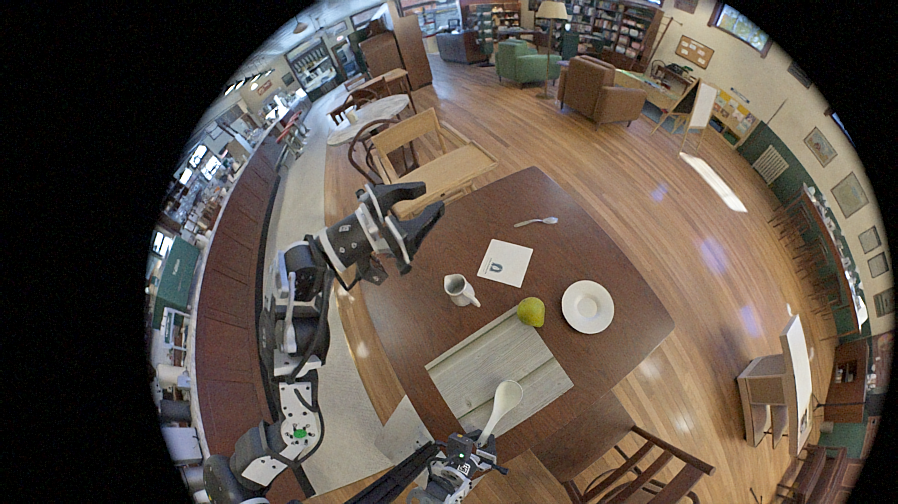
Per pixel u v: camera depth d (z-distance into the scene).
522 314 0.502
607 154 1.741
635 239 1.482
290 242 1.524
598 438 0.746
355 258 0.202
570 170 1.651
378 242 0.205
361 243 0.194
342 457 1.069
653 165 1.744
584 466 0.718
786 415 0.775
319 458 1.043
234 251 0.958
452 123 1.888
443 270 0.592
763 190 1.945
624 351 0.541
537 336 0.547
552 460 0.726
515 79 2.004
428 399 0.509
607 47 2.453
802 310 1.381
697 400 1.193
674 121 2.167
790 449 0.544
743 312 1.355
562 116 1.931
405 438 0.725
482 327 0.554
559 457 0.729
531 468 1.114
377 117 0.890
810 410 0.556
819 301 1.438
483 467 0.369
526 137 1.782
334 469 1.034
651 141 1.885
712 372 1.238
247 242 1.185
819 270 1.559
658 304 0.573
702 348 1.284
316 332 0.178
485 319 0.559
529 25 3.031
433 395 0.512
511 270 0.590
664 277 1.411
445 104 2.066
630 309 0.568
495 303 0.569
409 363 0.530
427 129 0.748
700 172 1.800
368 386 1.212
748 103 1.209
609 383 0.521
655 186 1.652
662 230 1.517
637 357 0.537
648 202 1.589
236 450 0.091
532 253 0.605
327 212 1.590
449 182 0.651
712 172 1.838
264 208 1.519
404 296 0.573
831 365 1.140
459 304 0.548
